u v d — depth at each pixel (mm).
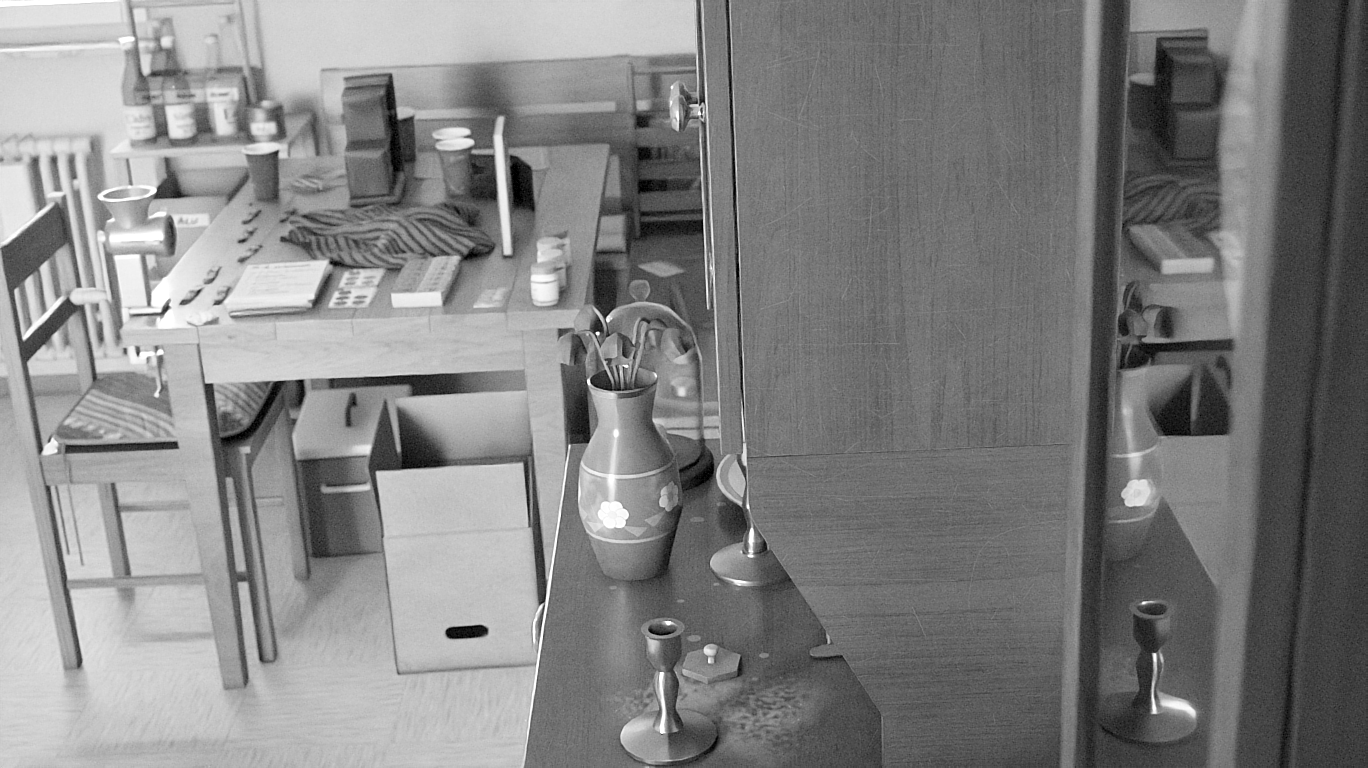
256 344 3242
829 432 1441
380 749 3275
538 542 3591
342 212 3740
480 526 3411
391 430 3683
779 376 1424
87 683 3544
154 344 3181
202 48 4700
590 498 1884
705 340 3840
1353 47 476
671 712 1611
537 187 3932
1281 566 531
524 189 3783
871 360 1419
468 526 3410
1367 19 474
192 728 3371
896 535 1473
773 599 1863
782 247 1387
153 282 4548
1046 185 1369
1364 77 479
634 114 4505
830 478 1455
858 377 1424
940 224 1380
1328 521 525
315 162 4234
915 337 1412
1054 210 1376
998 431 1440
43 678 3571
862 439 1443
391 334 3174
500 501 3390
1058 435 1441
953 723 1535
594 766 1593
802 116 1351
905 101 1346
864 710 1657
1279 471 520
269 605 3563
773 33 1329
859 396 1430
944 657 1512
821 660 1744
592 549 1990
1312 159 488
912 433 1441
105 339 4913
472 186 3869
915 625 1502
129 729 3378
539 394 3267
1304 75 480
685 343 1831
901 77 1340
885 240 1384
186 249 4548
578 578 1927
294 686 3497
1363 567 530
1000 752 1545
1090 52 712
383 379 4542
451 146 3908
